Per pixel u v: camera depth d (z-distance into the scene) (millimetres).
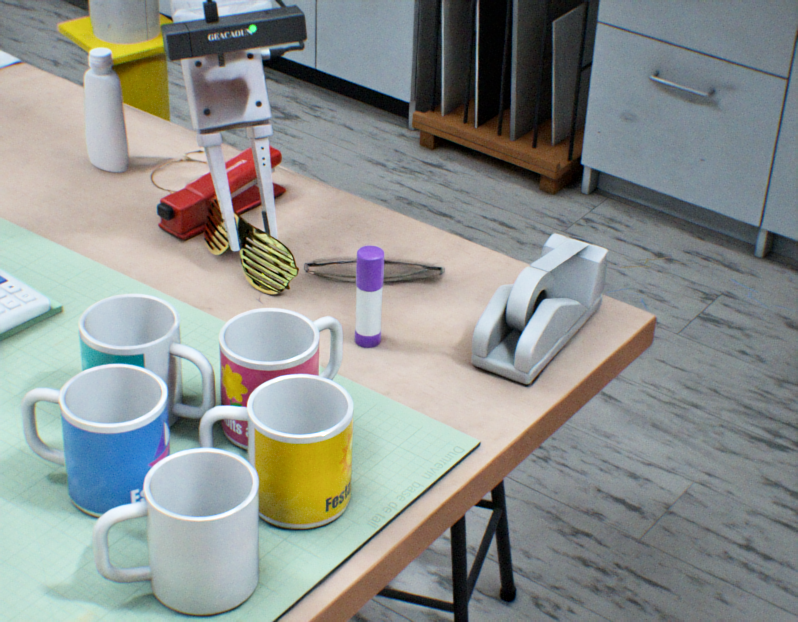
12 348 1500
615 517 2779
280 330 1404
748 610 2605
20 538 1289
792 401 3070
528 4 3612
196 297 1588
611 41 3453
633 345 1565
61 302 1564
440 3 3812
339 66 3949
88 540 1289
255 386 1342
